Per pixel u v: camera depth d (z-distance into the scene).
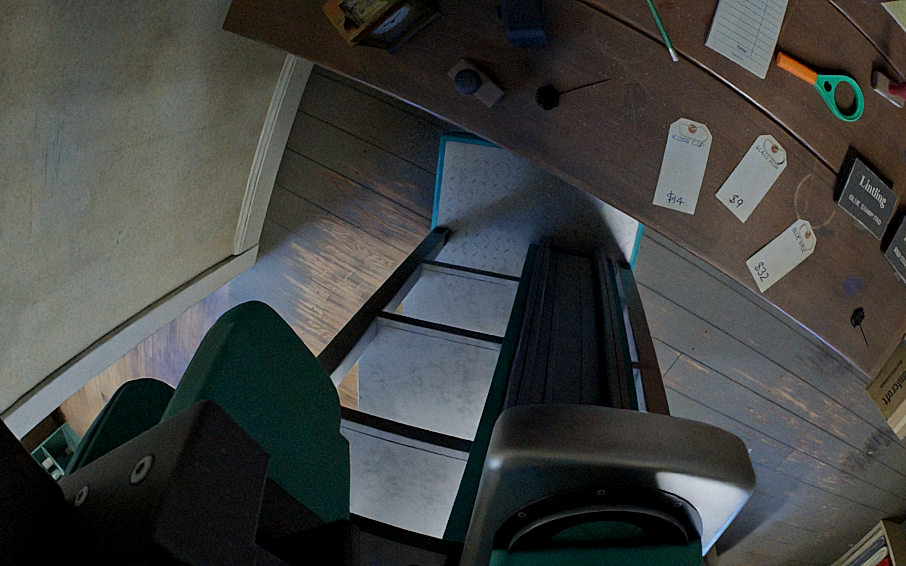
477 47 0.507
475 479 0.472
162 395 0.104
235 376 0.072
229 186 1.249
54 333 0.704
